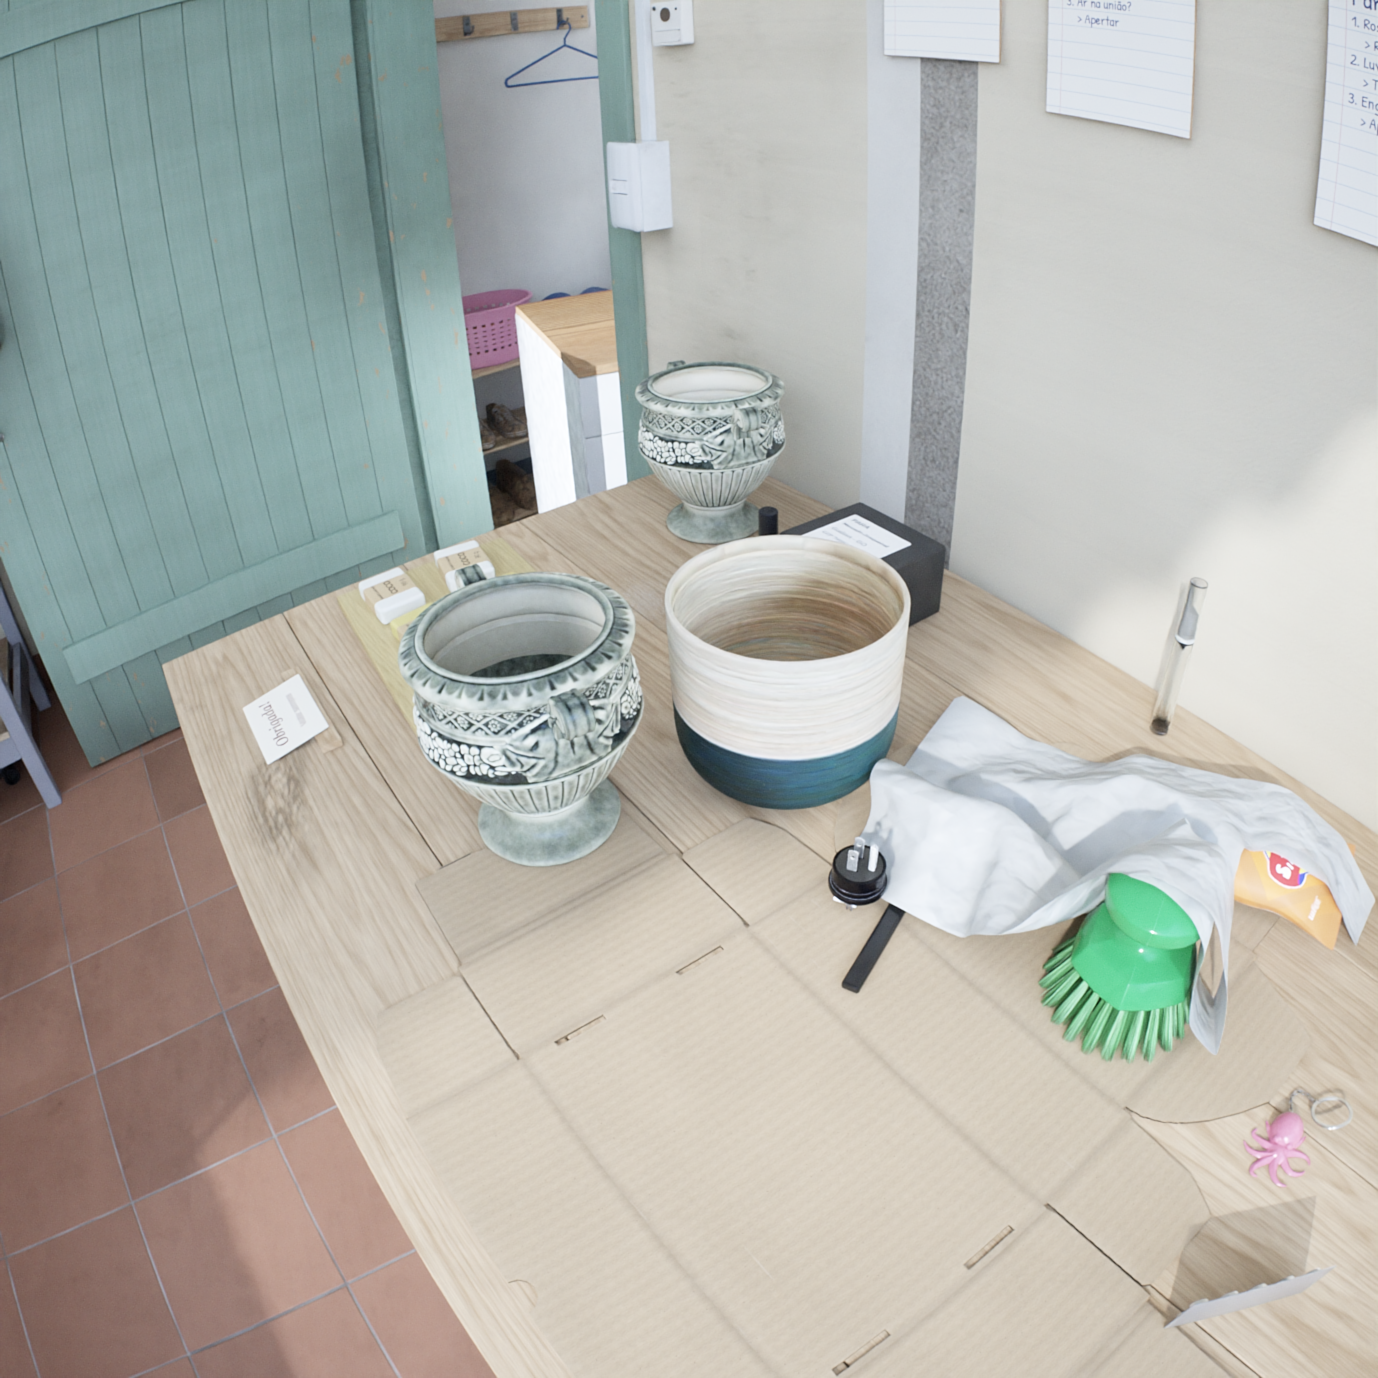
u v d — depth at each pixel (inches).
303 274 73.80
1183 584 30.29
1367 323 20.80
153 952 64.88
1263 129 20.56
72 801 78.71
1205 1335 14.97
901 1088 20.94
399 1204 18.79
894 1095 20.80
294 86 63.86
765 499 44.95
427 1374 41.38
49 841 74.35
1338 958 22.44
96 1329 40.08
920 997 22.97
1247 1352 14.39
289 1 59.01
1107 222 26.67
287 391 78.46
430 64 70.39
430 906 25.85
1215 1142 18.77
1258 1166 17.96
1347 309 21.16
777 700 24.74
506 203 101.15
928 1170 19.16
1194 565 29.61
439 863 27.35
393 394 85.21
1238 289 23.94
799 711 24.93
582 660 23.27
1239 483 26.86
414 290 81.76
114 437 69.87
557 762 23.53
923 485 39.20
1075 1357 15.12
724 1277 17.41
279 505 83.36
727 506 41.18
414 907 25.97
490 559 40.46
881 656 24.92
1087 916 22.52
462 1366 41.96
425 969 24.24
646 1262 17.73
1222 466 27.16
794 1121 20.42
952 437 36.72
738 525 41.88
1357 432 22.55
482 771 23.66
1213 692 30.80
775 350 43.34
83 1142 50.86
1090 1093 20.27
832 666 24.20
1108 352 29.03
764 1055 21.90
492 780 23.83
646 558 40.85
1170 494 29.34
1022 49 25.68
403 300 81.62
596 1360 15.90
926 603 35.94
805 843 27.57
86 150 55.65
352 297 77.79
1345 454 23.19
